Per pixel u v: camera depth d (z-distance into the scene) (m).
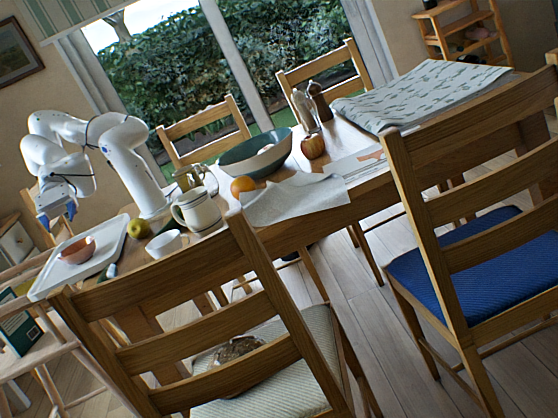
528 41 3.490
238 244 0.933
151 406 1.058
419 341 1.606
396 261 1.513
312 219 1.405
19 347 1.685
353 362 1.548
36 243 3.450
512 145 1.419
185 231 1.559
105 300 0.938
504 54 3.204
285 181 1.580
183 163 2.466
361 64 2.403
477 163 1.421
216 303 2.768
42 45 3.056
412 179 0.989
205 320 0.978
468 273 1.319
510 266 1.274
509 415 1.454
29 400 2.679
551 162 1.035
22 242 3.244
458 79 1.731
